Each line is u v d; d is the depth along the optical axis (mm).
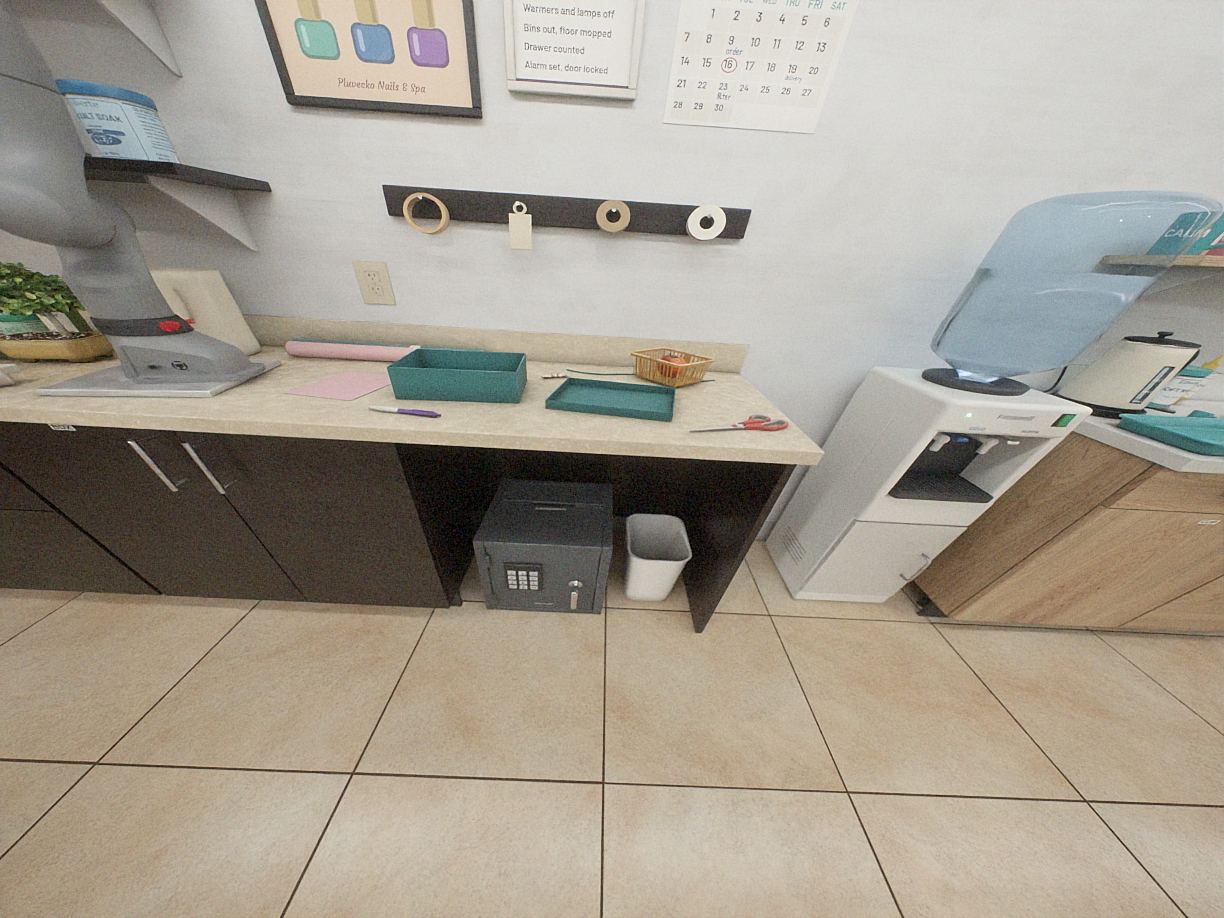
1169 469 818
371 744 925
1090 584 1103
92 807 797
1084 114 786
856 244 946
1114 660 1251
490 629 1221
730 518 1043
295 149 849
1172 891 778
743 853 792
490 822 812
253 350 1037
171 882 713
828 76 756
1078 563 1039
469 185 885
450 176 874
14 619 1158
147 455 745
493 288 1032
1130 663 1244
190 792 828
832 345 1115
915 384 952
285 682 1041
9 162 553
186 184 800
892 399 1012
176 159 787
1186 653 1291
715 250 961
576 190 887
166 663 1068
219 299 946
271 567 1047
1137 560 1026
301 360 1019
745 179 867
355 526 924
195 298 903
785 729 1008
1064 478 985
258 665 1078
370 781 862
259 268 1011
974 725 1044
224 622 1189
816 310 1052
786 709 1053
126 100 701
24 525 948
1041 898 759
